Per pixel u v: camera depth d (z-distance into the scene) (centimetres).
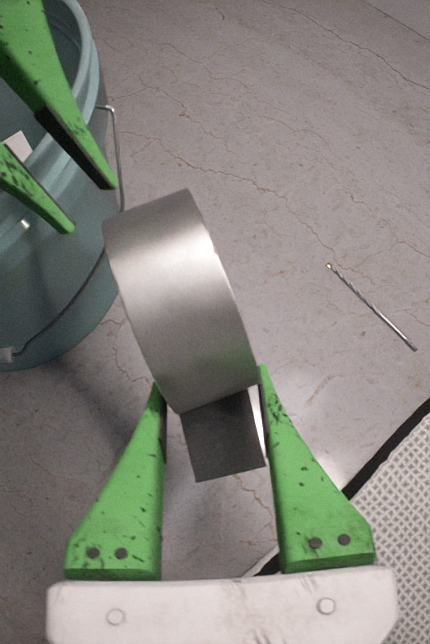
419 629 43.1
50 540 47.3
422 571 45.3
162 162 61.6
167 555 46.9
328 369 52.7
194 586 15.7
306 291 55.6
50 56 17.9
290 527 17.8
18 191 18.6
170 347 19.7
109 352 53.8
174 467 49.7
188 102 64.9
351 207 59.1
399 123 63.5
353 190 59.9
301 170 60.9
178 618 14.8
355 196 59.6
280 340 53.9
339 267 56.5
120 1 73.5
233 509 48.3
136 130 63.5
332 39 69.2
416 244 57.3
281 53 68.0
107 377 52.9
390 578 15.7
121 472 20.2
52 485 49.2
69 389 52.5
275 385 52.3
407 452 48.9
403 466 48.5
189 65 67.4
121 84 66.5
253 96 65.1
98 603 15.2
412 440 49.3
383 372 52.5
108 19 71.9
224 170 61.0
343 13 71.5
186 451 50.3
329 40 69.1
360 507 47.2
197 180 60.6
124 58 68.4
